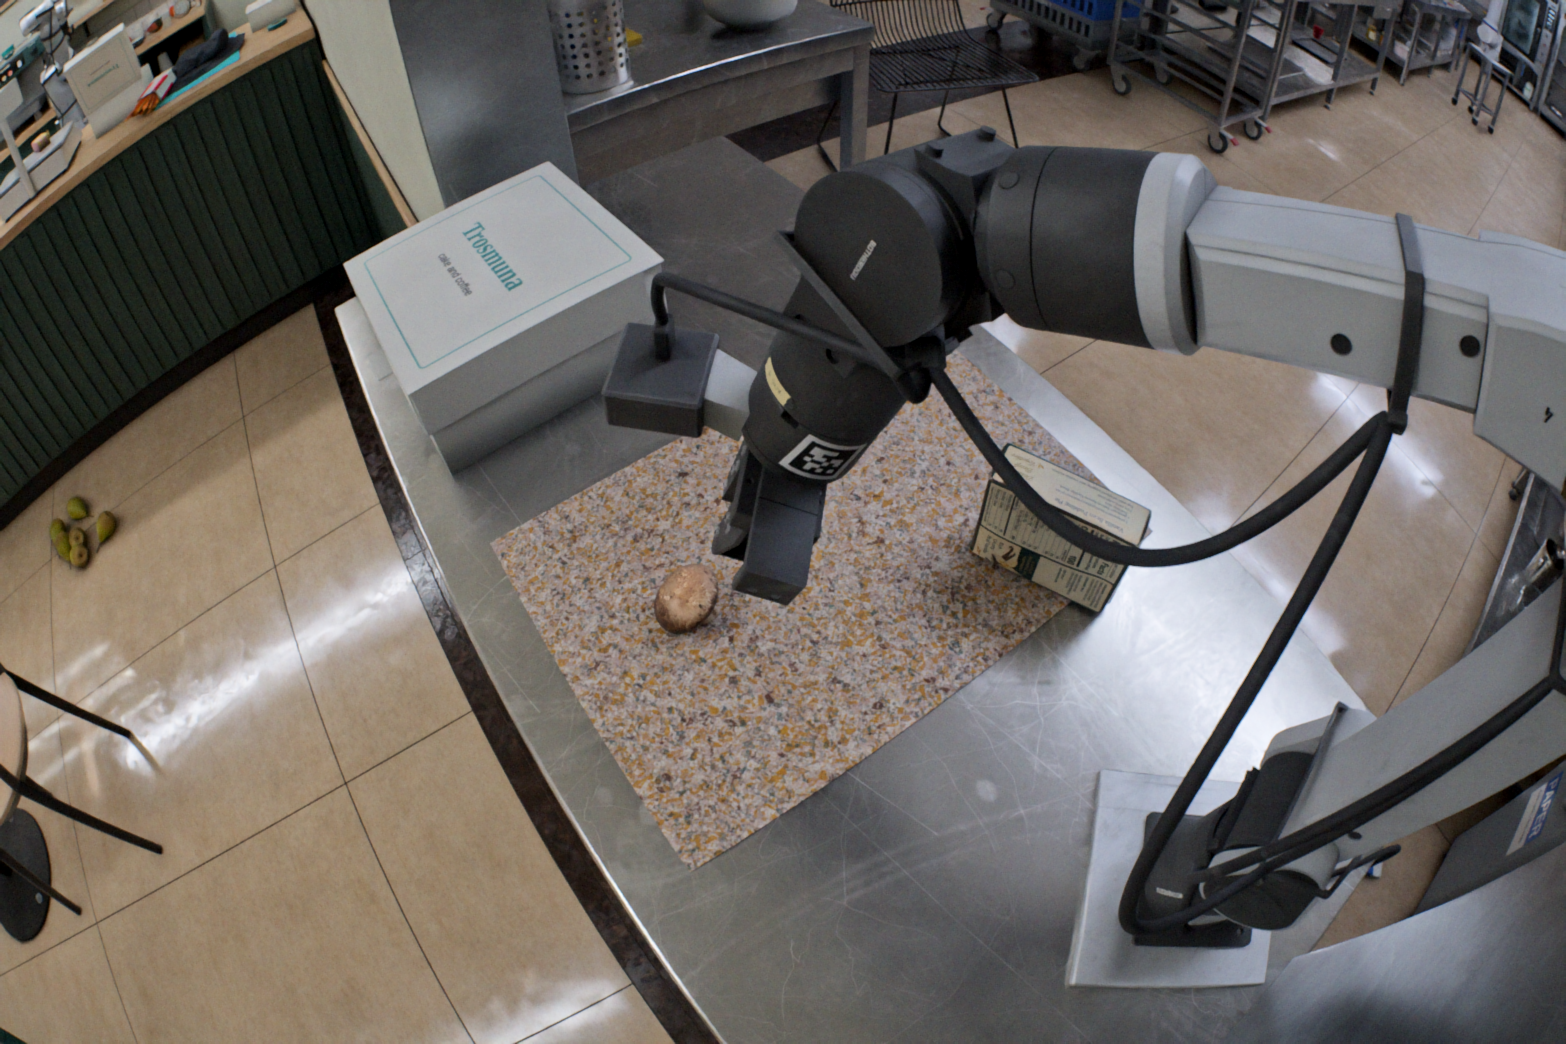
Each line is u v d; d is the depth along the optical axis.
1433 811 0.205
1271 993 0.362
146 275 1.795
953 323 0.253
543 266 0.634
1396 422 0.147
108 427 2.016
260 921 1.226
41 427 1.769
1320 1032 0.258
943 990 0.408
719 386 0.345
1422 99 3.843
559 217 0.676
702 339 0.351
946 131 2.713
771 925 0.438
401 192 1.219
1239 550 1.671
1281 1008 0.328
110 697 1.501
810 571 0.578
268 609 1.660
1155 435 1.875
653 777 0.494
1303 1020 0.288
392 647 1.604
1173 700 0.507
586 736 0.512
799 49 1.263
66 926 1.111
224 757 1.436
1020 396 0.672
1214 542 0.189
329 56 1.628
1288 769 0.324
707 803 0.483
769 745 0.505
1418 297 0.132
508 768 1.452
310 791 1.406
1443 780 0.195
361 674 1.566
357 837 1.355
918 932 0.431
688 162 0.906
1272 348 0.176
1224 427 1.888
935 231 0.221
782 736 0.508
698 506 0.614
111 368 1.886
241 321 2.155
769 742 0.506
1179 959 0.393
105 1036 0.963
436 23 0.628
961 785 0.485
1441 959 0.207
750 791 0.487
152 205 1.676
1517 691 0.161
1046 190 0.202
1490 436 0.130
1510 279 0.118
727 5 1.218
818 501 0.353
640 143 1.300
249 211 1.926
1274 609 0.541
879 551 0.586
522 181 0.720
